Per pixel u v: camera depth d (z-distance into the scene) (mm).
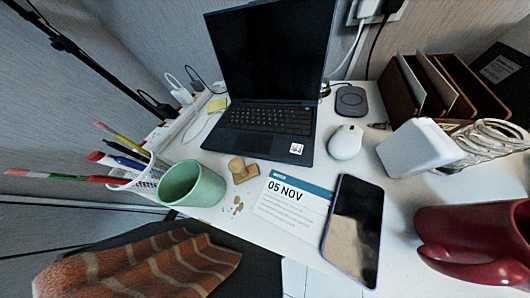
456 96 193
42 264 471
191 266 254
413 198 198
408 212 188
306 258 177
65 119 469
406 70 263
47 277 160
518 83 220
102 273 188
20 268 433
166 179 195
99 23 507
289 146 274
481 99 224
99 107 540
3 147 380
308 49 265
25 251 436
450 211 144
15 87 382
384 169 230
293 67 296
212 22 281
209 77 605
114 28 521
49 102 435
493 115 207
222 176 276
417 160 168
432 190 200
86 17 477
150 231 309
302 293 635
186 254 278
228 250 342
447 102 213
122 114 610
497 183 192
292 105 360
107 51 537
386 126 266
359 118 310
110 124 578
